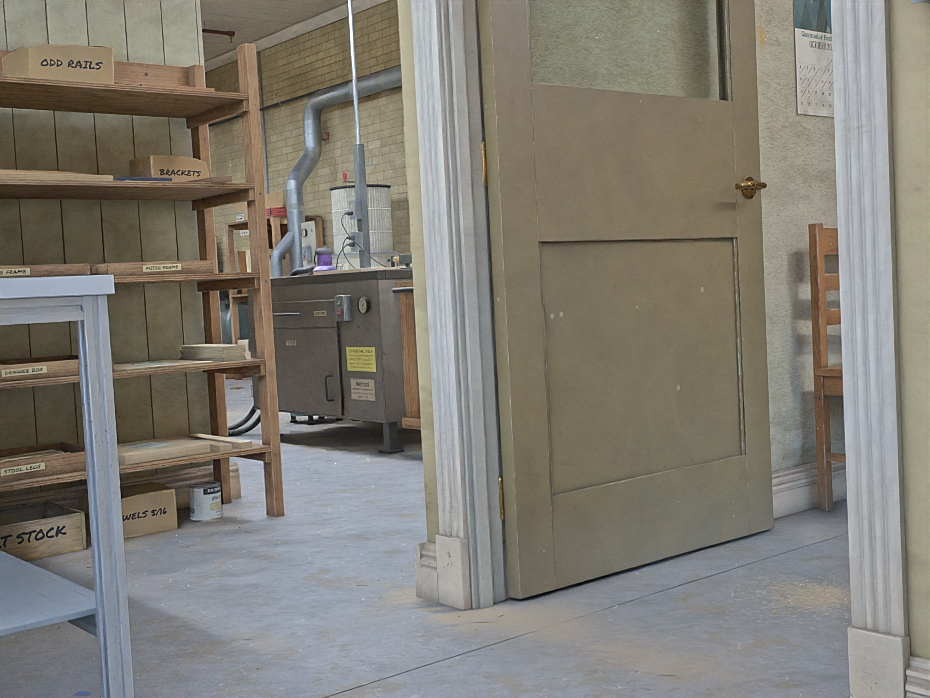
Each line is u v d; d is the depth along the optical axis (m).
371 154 9.596
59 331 3.933
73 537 3.547
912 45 1.743
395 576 3.031
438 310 2.680
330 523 3.775
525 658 2.314
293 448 5.678
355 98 6.577
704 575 2.880
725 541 3.233
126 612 1.992
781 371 3.558
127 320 4.085
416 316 2.774
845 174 1.829
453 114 2.631
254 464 5.203
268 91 10.826
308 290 5.709
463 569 2.670
